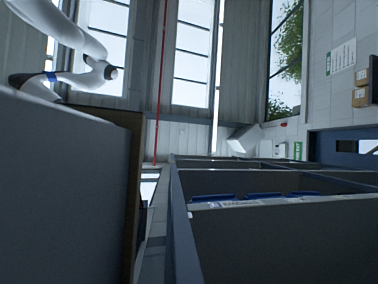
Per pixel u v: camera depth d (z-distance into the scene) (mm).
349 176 832
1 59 2093
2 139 55
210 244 233
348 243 324
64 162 89
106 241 162
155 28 2732
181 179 560
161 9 2749
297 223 284
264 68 3120
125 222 231
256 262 256
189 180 569
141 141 246
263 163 1011
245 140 2497
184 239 155
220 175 607
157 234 642
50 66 1959
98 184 134
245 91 3257
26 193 66
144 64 2642
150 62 2568
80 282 116
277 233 271
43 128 72
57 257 88
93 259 135
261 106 3112
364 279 337
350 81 1568
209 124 2960
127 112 235
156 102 2688
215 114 2616
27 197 67
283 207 276
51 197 80
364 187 484
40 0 374
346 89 1600
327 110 1780
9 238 60
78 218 107
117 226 197
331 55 1773
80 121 101
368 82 1325
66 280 98
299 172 722
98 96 2427
